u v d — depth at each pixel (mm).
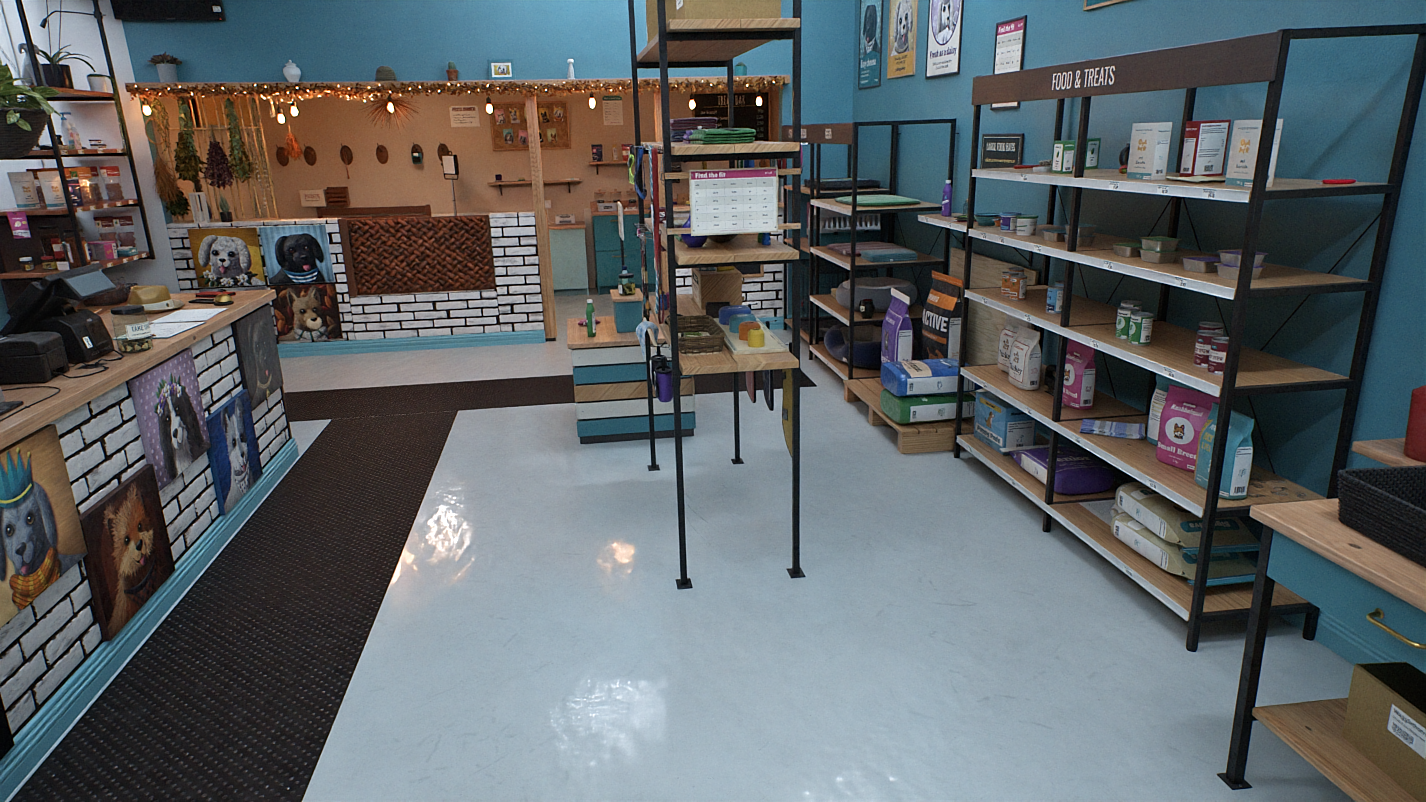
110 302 6593
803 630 3194
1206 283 2809
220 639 3255
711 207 3123
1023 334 4252
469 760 2585
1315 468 3049
